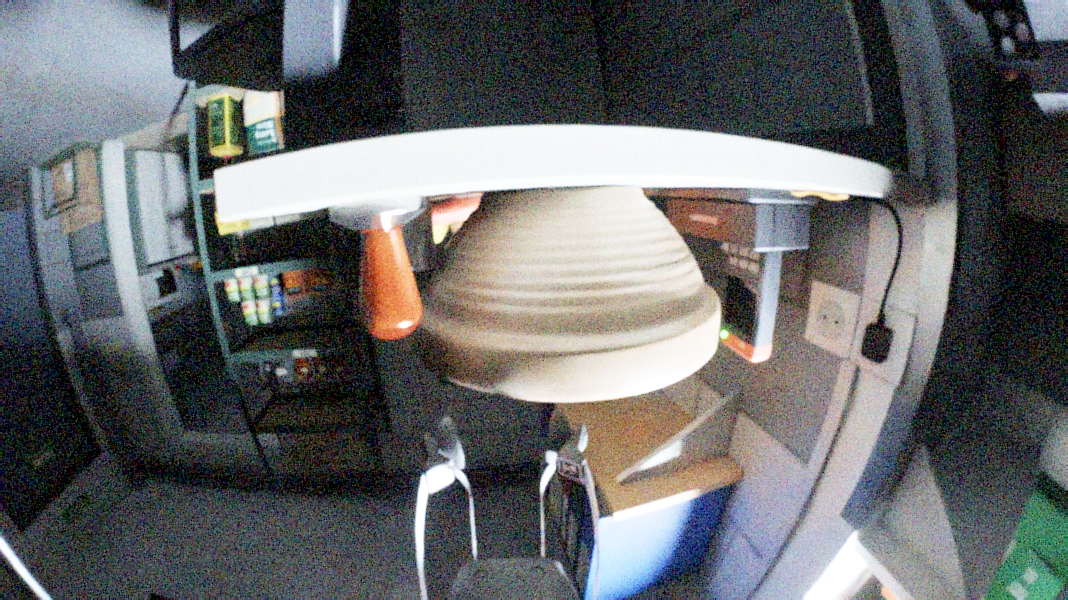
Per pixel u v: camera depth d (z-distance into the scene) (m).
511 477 2.097
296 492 2.084
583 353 0.212
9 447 0.808
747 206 0.284
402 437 2.038
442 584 1.457
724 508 0.561
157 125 1.543
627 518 0.524
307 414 1.735
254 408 3.152
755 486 0.491
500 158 0.148
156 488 1.870
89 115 0.998
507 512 1.926
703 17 0.480
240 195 0.141
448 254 0.301
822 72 0.289
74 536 1.062
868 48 0.179
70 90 0.717
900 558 0.192
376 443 1.633
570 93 0.917
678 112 0.645
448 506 2.003
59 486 1.108
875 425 0.268
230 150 1.322
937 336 0.188
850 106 0.265
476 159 0.148
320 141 0.157
